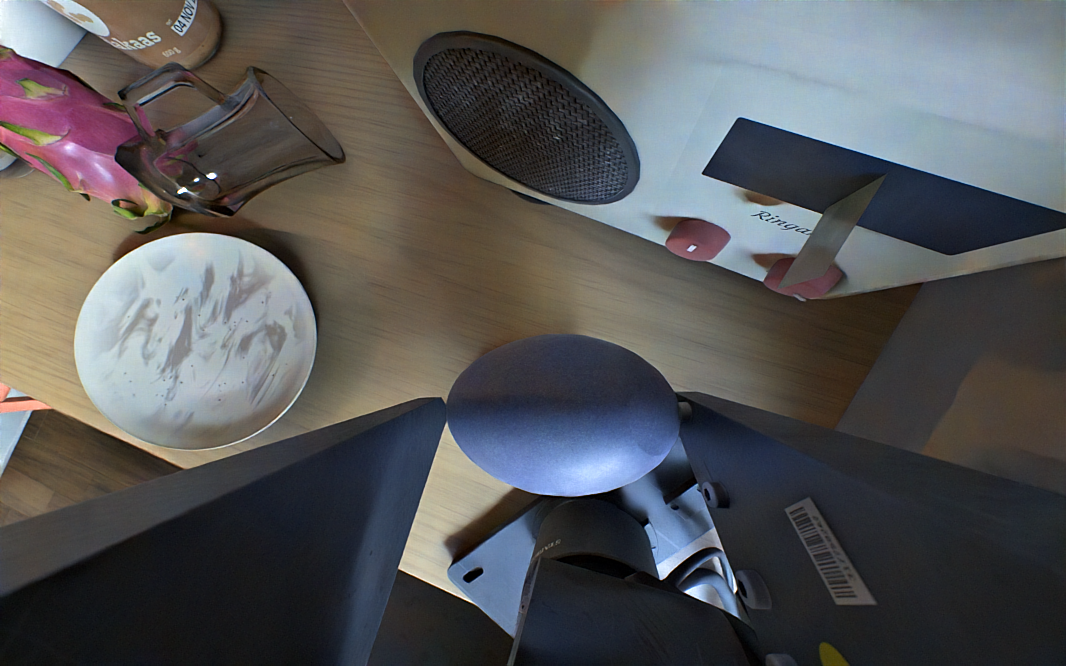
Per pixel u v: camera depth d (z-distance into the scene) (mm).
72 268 285
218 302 253
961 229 92
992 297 233
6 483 1510
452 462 226
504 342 223
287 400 227
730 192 118
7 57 190
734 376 200
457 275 230
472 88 121
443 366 229
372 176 243
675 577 134
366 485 63
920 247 105
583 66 91
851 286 149
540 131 130
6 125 195
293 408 247
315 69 253
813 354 194
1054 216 77
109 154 217
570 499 197
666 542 194
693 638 91
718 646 90
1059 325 190
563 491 81
